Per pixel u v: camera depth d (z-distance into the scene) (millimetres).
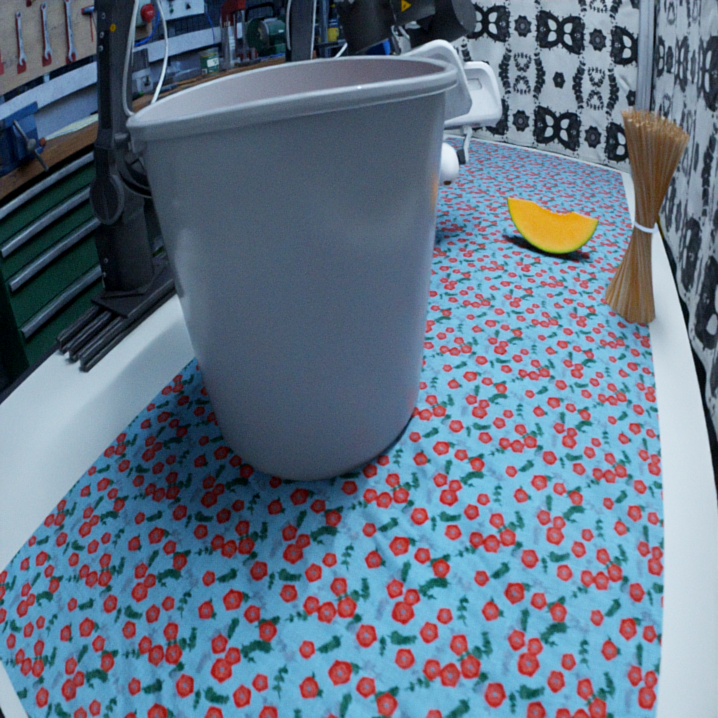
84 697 223
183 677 249
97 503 353
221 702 239
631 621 255
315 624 283
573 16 971
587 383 445
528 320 536
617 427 394
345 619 285
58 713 208
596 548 305
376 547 327
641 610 259
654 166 436
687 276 551
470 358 487
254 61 1807
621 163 1067
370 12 428
